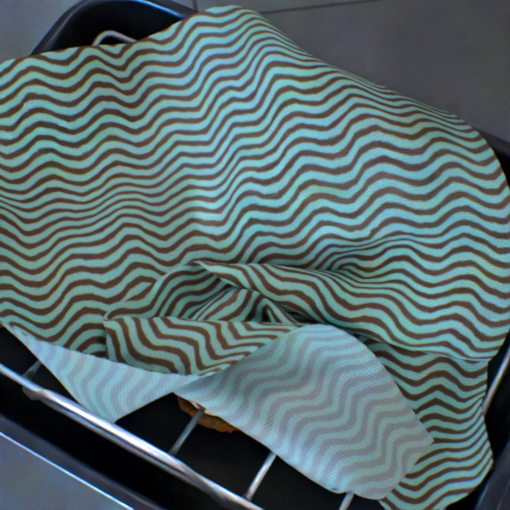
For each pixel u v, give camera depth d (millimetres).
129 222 605
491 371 622
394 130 574
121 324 562
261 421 541
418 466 570
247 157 618
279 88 609
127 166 650
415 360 601
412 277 598
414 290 589
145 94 661
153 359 554
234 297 585
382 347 607
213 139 646
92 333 577
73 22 670
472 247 591
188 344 554
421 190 576
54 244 601
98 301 577
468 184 579
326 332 564
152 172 650
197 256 622
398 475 554
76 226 608
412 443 576
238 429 578
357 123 578
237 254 618
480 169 583
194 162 648
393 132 574
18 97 622
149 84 664
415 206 579
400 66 739
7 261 583
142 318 568
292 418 546
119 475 590
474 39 750
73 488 597
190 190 639
